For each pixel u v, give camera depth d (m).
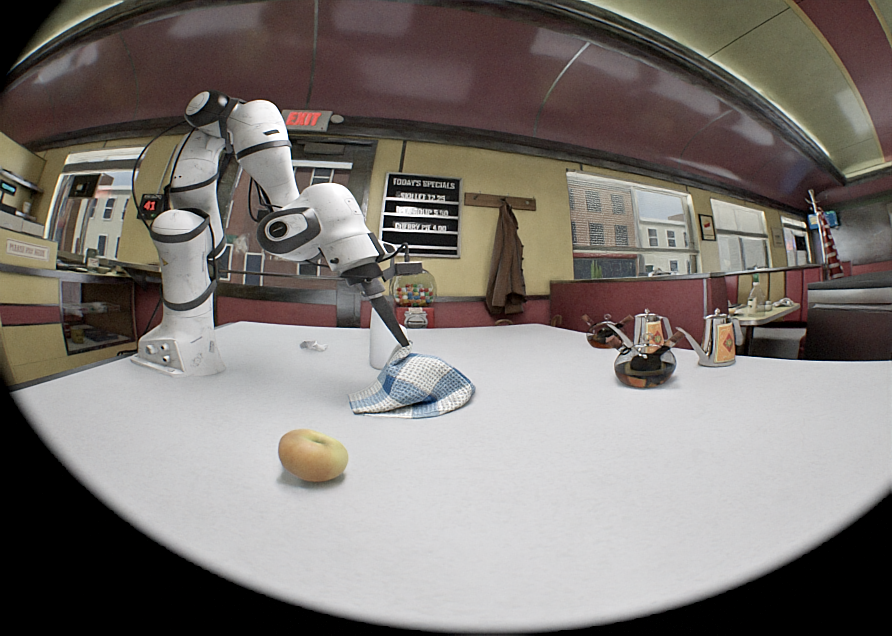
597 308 1.433
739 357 0.525
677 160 2.585
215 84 1.311
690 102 1.963
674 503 0.117
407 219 1.697
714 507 0.091
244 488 0.107
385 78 1.653
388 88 1.714
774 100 1.824
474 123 1.974
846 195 3.156
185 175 0.417
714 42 1.340
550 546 0.086
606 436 0.286
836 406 0.166
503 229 1.764
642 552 0.057
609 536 0.089
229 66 1.245
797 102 1.738
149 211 1.139
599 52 1.533
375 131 1.732
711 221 2.617
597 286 1.458
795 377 0.317
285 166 0.499
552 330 1.213
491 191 1.919
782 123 1.908
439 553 0.078
